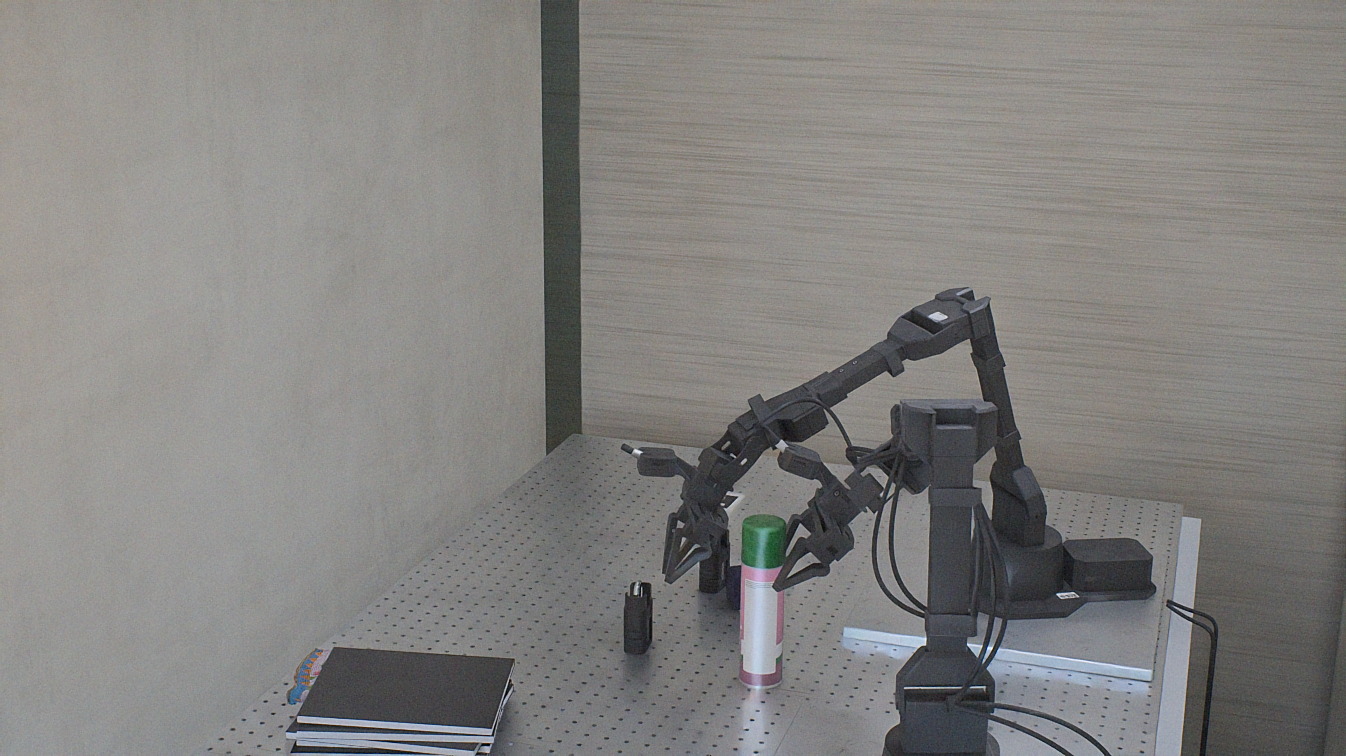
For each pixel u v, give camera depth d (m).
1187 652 2.315
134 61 1.995
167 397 2.123
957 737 1.841
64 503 1.947
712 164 3.347
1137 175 3.113
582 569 2.554
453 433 2.960
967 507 1.802
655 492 2.863
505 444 3.191
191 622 2.223
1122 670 2.231
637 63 3.339
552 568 2.557
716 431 3.495
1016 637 2.310
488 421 3.103
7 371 1.832
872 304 3.325
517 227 3.149
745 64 3.275
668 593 2.475
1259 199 3.060
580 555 2.605
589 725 2.100
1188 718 3.355
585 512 2.774
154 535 2.124
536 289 3.267
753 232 3.359
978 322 2.267
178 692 2.209
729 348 3.438
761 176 3.324
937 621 1.817
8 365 1.833
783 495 2.856
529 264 3.222
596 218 3.450
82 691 2.012
